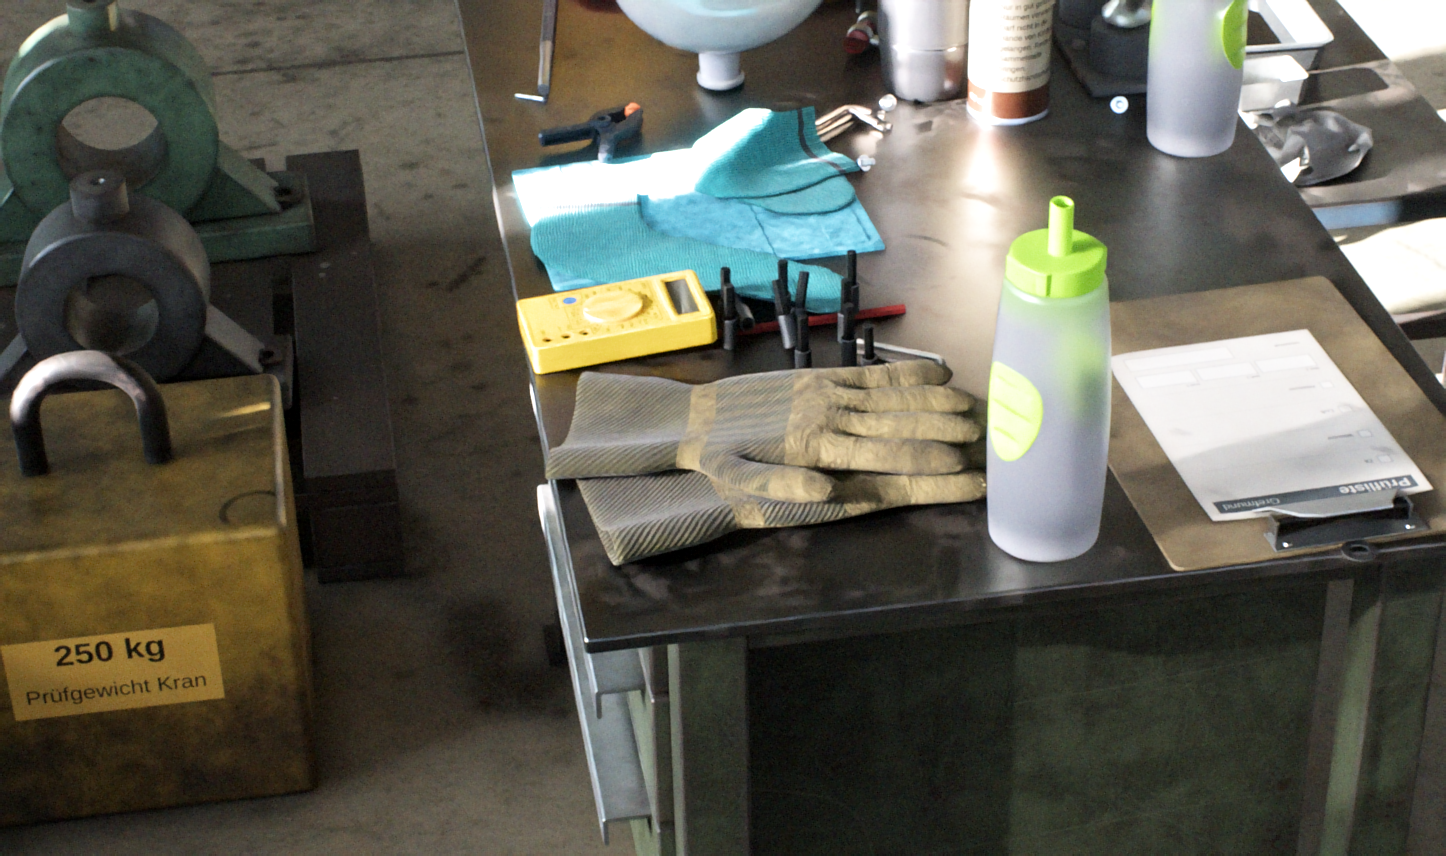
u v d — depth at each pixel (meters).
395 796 2.744
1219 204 2.064
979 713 1.819
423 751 2.803
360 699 2.880
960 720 1.820
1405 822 1.869
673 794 1.832
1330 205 3.137
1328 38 3.410
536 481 3.228
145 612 2.601
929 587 1.653
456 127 4.042
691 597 1.650
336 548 3.036
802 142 2.138
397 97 4.135
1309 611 1.819
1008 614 1.725
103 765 2.687
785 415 1.767
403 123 4.058
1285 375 1.845
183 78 3.274
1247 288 1.948
